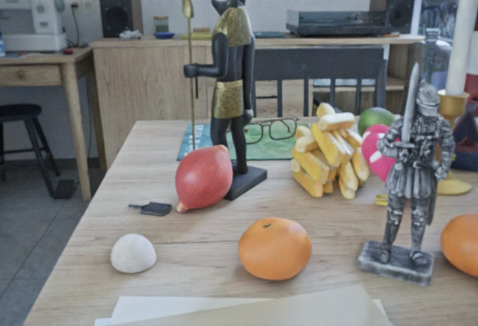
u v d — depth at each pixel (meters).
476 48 0.672
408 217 0.537
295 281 0.420
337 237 0.497
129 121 2.185
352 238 0.492
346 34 2.322
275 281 0.420
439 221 0.528
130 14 2.157
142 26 2.343
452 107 0.576
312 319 0.365
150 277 0.427
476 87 0.683
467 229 0.418
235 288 0.410
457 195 0.593
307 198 0.589
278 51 1.077
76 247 0.478
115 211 0.557
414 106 0.375
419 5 2.657
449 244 0.426
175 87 2.139
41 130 2.468
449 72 0.574
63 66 2.044
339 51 1.085
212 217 0.541
